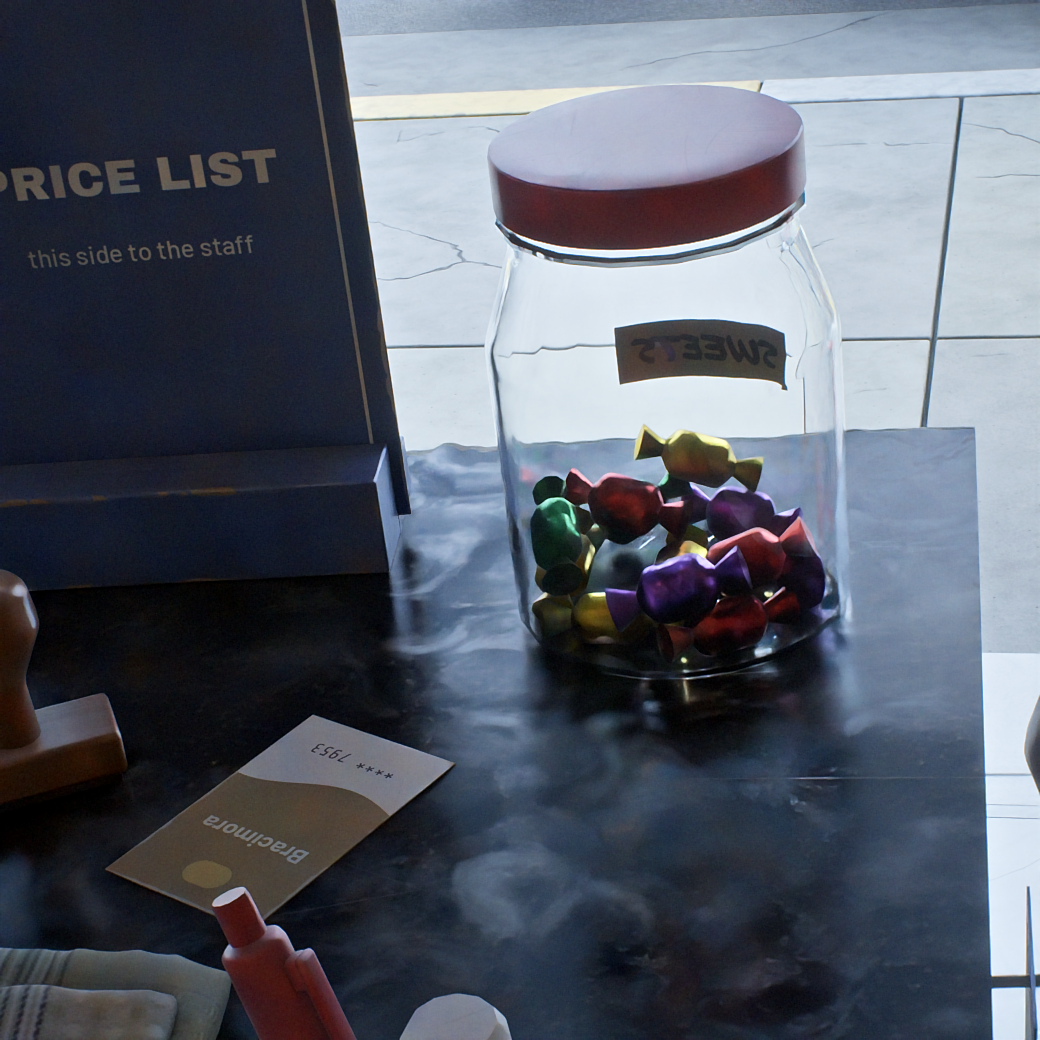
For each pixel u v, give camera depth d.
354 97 4.477
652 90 0.688
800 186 0.646
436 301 3.546
